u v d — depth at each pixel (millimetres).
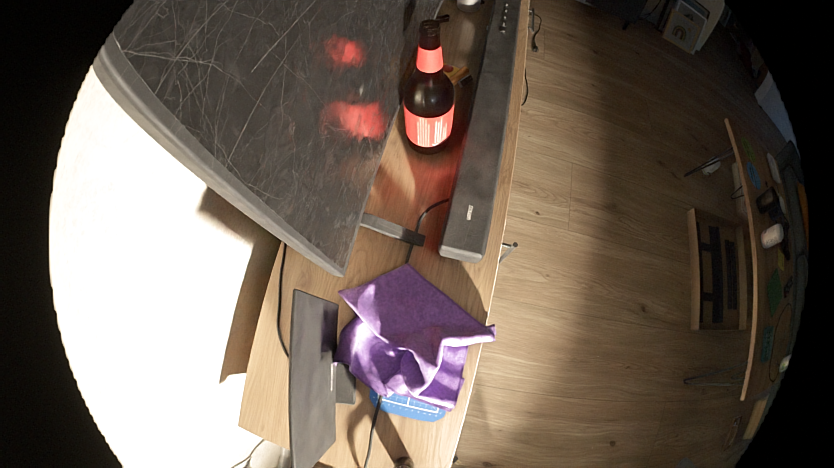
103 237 221
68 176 139
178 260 372
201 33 108
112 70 62
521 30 739
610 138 1286
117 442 179
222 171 167
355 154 408
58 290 127
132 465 190
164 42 87
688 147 1302
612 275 1109
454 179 547
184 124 124
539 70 1391
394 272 531
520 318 1066
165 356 350
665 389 972
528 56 1419
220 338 504
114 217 237
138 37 67
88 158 172
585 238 1149
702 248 1135
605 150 1266
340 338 489
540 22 1511
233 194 188
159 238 326
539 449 930
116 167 225
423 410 484
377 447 465
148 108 96
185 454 365
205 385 456
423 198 590
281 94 205
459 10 759
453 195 534
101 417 163
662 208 1193
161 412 323
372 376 496
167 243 344
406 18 445
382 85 437
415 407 485
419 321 521
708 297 1070
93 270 206
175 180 337
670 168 1256
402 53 488
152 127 107
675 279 1103
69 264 158
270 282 543
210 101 137
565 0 1624
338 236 420
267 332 517
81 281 182
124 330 263
